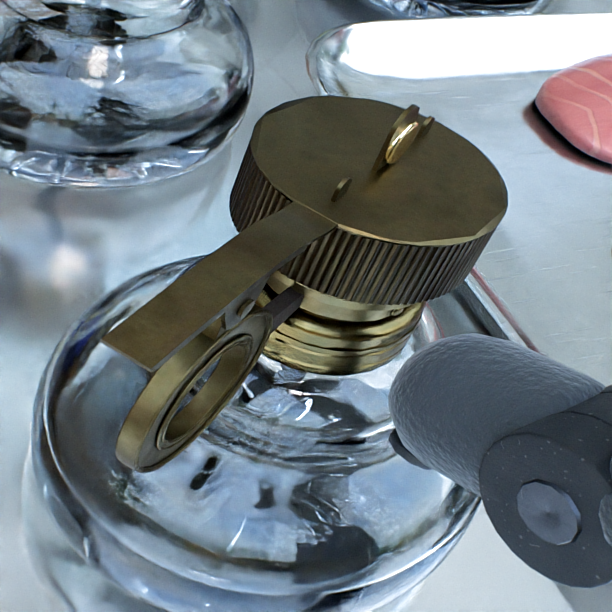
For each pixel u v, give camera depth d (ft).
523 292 1.011
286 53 1.223
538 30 1.275
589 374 0.957
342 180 0.549
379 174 0.583
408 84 1.197
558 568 0.485
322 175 0.569
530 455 0.474
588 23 1.304
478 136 1.167
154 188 1.021
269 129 0.588
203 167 1.057
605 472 0.449
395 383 0.549
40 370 0.849
